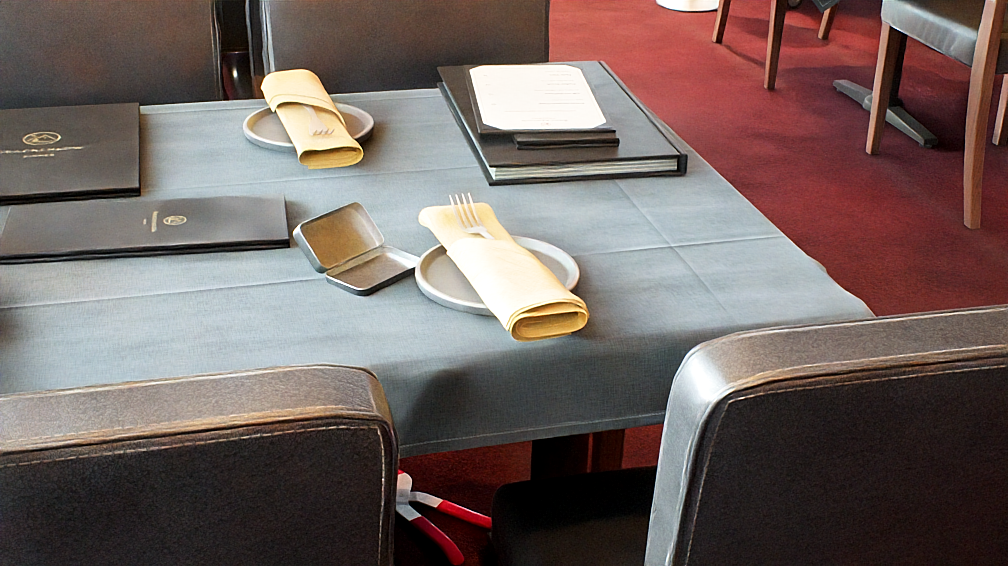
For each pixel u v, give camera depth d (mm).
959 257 3231
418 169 1643
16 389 1163
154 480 802
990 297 3043
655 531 996
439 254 1397
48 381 1176
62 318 1280
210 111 1812
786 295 1361
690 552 958
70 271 1370
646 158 1625
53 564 823
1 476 771
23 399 805
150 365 1205
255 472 820
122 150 1640
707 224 1515
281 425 807
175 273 1372
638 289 1365
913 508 972
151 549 837
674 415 928
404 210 1530
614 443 1965
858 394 884
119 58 2000
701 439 889
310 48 2057
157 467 797
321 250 1387
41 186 1534
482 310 1286
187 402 811
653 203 1566
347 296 1335
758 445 897
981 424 930
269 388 828
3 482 774
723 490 920
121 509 809
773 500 935
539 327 1247
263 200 1513
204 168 1629
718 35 4782
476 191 1585
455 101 1789
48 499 789
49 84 1982
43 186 1534
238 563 867
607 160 1615
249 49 2530
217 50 2046
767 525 951
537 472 1777
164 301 1316
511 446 2452
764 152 3835
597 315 1312
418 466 2387
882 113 3778
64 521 803
